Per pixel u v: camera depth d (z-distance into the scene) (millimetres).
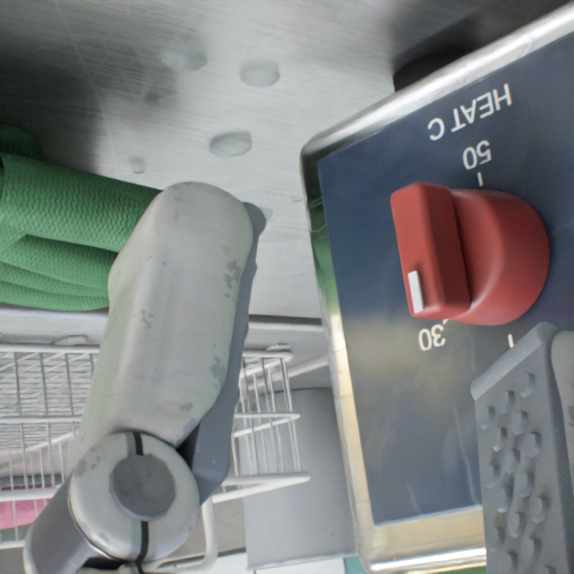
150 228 126
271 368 732
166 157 340
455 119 261
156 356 116
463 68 264
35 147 301
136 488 105
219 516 945
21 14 248
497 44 258
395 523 268
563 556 127
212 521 607
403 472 266
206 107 309
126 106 301
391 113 278
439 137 264
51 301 346
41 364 568
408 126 271
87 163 336
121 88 290
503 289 234
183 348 117
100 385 118
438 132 264
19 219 272
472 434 253
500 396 148
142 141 326
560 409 139
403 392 268
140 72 283
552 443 135
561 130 240
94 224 283
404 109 275
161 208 127
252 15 263
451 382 258
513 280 234
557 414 138
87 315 516
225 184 370
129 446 108
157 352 116
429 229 231
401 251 235
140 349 116
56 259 299
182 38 269
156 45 270
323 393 794
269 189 381
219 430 114
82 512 103
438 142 264
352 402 282
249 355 655
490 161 253
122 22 257
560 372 141
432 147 265
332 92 311
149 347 116
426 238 230
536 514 133
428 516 261
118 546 102
